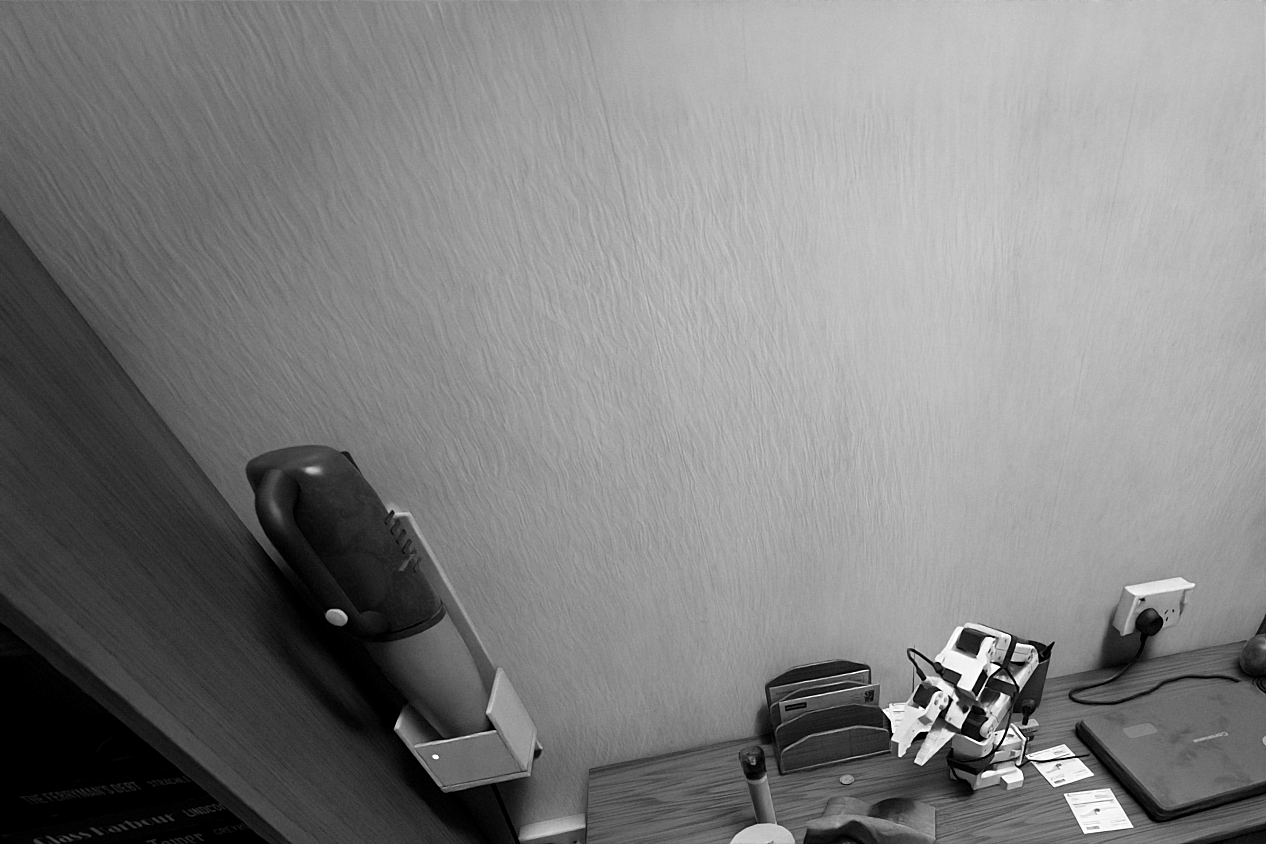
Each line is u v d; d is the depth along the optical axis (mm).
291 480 543
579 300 593
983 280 670
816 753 936
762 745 1004
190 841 647
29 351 454
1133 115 607
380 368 588
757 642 912
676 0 484
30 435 441
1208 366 804
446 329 582
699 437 702
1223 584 1084
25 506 427
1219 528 995
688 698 949
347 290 546
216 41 442
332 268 535
